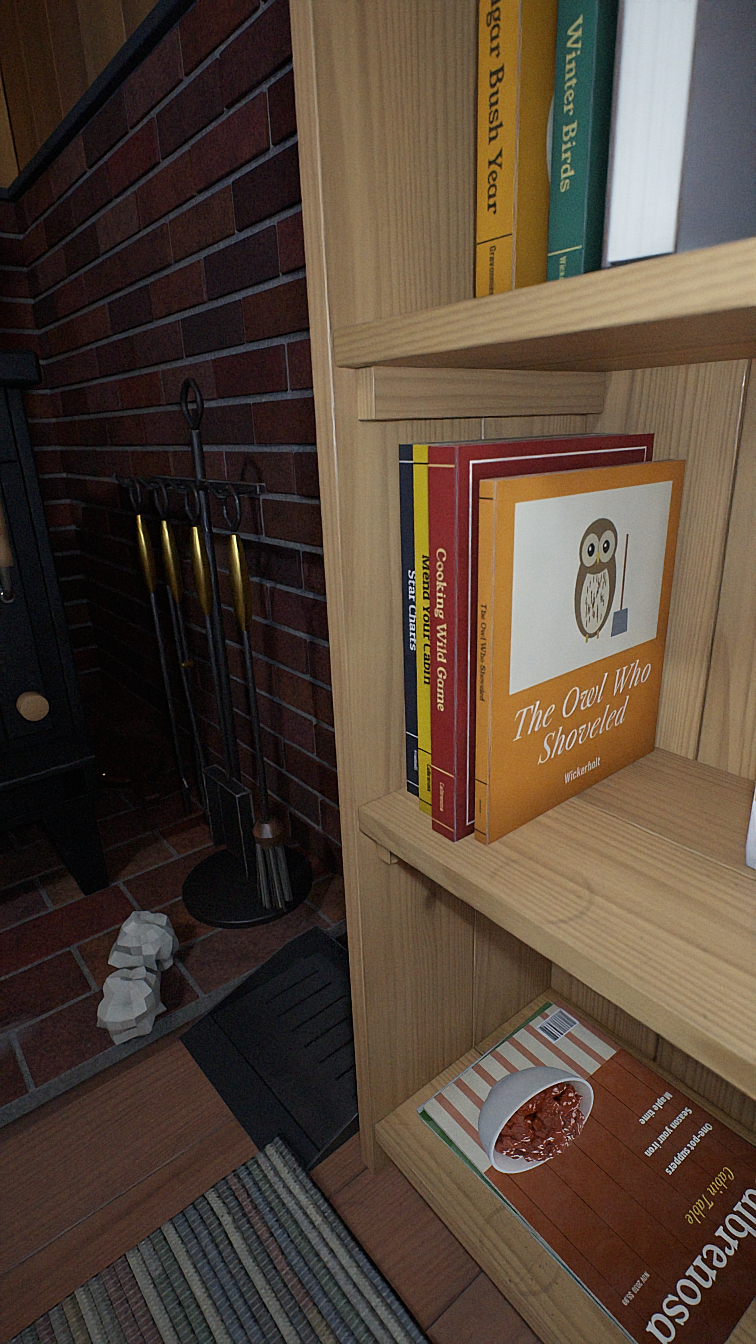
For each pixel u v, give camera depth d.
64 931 1.032
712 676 0.568
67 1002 0.905
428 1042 0.686
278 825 0.920
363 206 0.421
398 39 0.409
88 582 1.859
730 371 0.502
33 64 1.399
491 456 0.419
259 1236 0.631
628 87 0.261
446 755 0.473
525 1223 0.569
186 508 0.870
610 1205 0.575
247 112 0.836
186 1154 0.711
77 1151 0.719
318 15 0.376
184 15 0.902
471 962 0.699
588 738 0.538
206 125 0.919
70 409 1.633
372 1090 0.647
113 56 1.133
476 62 0.446
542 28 0.384
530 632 0.458
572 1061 0.705
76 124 1.211
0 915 1.072
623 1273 0.529
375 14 0.396
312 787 1.129
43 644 0.955
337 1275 0.596
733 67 0.276
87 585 1.873
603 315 0.288
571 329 0.302
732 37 0.269
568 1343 0.500
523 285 0.422
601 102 0.386
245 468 1.052
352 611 0.492
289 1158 0.688
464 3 0.430
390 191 0.430
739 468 0.513
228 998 0.886
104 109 1.131
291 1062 0.805
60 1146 0.724
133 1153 0.714
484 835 0.484
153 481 1.012
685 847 0.478
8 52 1.489
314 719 1.079
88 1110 0.762
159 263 1.105
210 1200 0.657
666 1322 0.500
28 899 1.106
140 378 1.274
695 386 0.523
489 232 0.419
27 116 1.492
